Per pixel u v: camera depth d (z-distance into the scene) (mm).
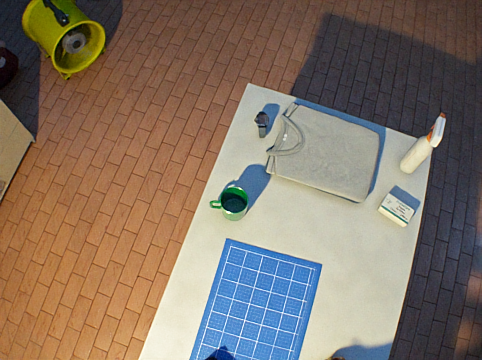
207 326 1133
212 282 1183
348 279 1190
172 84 2326
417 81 2377
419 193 1294
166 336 1122
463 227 2038
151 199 2071
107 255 1960
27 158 2144
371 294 1174
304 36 2476
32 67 2376
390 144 1357
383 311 1154
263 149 1341
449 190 2116
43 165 2130
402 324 1855
